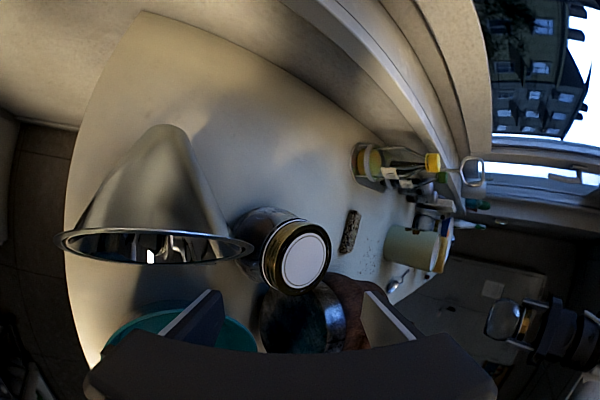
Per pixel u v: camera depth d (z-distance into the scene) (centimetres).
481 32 11.8
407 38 20.5
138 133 14.5
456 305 138.1
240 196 22.1
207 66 17.3
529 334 87.6
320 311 17.4
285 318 20.2
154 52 13.4
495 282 114.2
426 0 11.7
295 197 27.0
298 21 14.6
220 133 19.6
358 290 21.6
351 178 34.4
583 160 14.4
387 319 7.3
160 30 12.9
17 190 35.1
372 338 8.4
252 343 17.1
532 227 83.8
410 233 42.6
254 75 20.9
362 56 15.5
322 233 18.0
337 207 32.8
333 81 24.3
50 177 49.2
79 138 10.8
